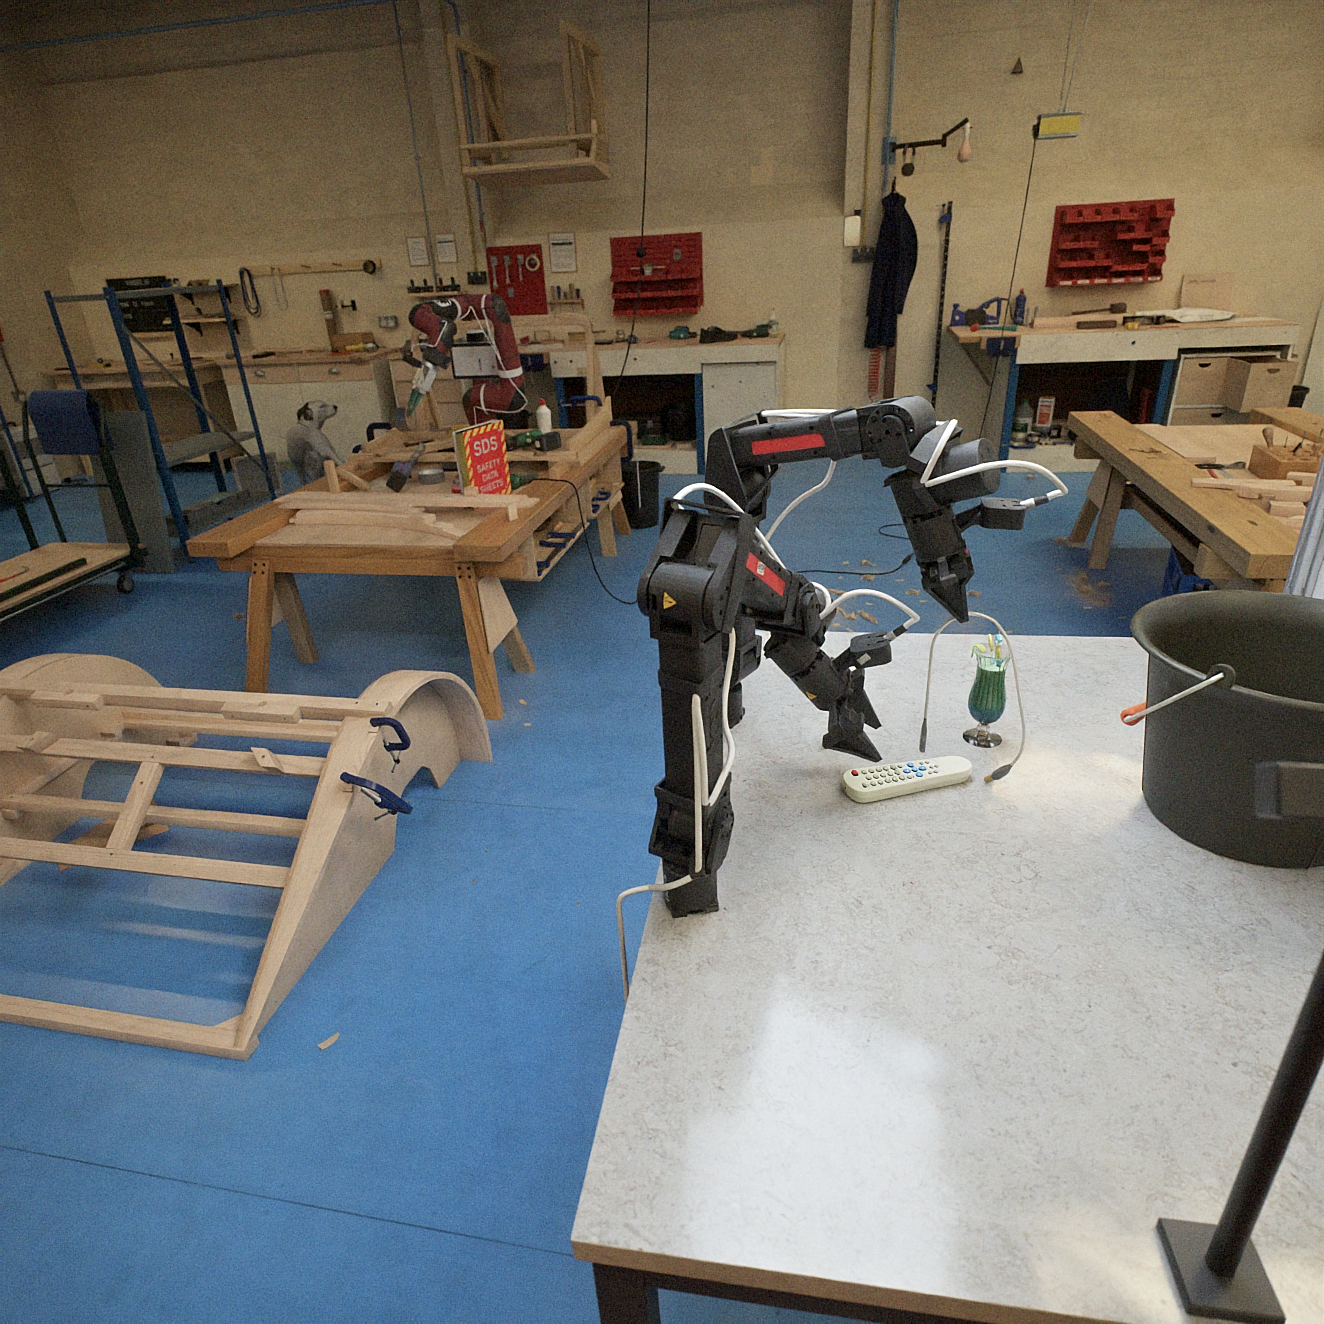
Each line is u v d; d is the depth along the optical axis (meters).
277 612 3.426
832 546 4.632
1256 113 5.495
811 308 6.253
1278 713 0.871
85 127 7.036
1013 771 1.167
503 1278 1.407
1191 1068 0.746
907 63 5.747
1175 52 5.444
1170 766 1.004
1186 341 5.233
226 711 2.223
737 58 5.927
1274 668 1.089
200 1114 1.713
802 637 1.048
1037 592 3.897
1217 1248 0.583
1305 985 0.819
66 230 7.256
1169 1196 0.650
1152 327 5.311
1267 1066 0.744
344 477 3.791
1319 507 1.346
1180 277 5.713
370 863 2.322
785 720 1.324
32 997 2.019
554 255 6.445
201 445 5.173
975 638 1.550
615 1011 1.888
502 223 6.554
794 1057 0.778
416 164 6.647
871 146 5.742
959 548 0.999
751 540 0.833
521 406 3.864
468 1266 1.427
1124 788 1.118
